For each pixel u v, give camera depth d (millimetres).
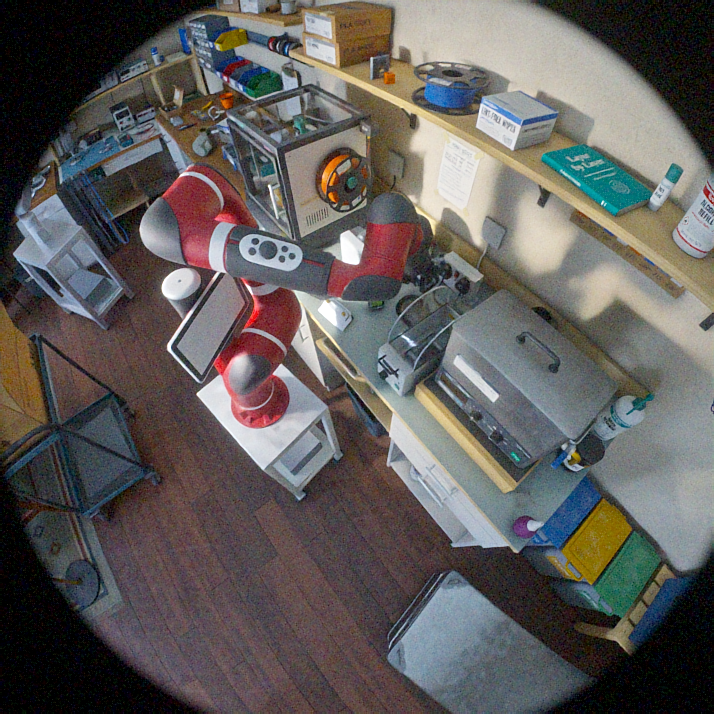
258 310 921
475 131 747
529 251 1051
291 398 1204
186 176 606
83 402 1962
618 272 846
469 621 1174
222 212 702
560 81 688
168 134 1985
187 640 1375
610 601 1109
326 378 1868
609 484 1303
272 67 1602
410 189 1341
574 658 1337
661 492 1084
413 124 1120
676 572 1174
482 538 1074
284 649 1382
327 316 1172
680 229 554
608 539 1221
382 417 1356
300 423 1159
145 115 2297
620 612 1084
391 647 1143
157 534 1609
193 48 2170
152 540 1593
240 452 1836
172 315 2302
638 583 1129
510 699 1026
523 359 695
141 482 1737
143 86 2304
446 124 771
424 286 913
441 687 1061
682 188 609
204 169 628
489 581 1532
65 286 1830
